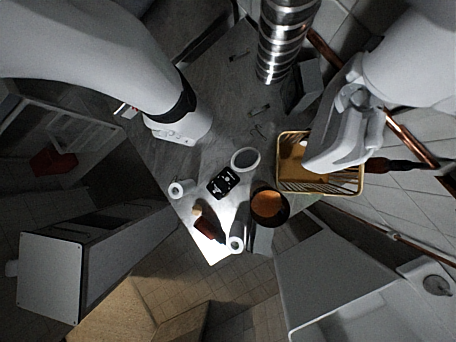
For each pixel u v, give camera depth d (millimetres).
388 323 570
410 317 497
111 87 131
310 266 554
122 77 126
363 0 179
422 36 75
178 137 316
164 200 1309
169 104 196
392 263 591
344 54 238
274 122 314
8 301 855
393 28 90
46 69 89
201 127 312
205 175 343
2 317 812
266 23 190
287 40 202
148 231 916
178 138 319
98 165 1595
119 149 1544
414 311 435
